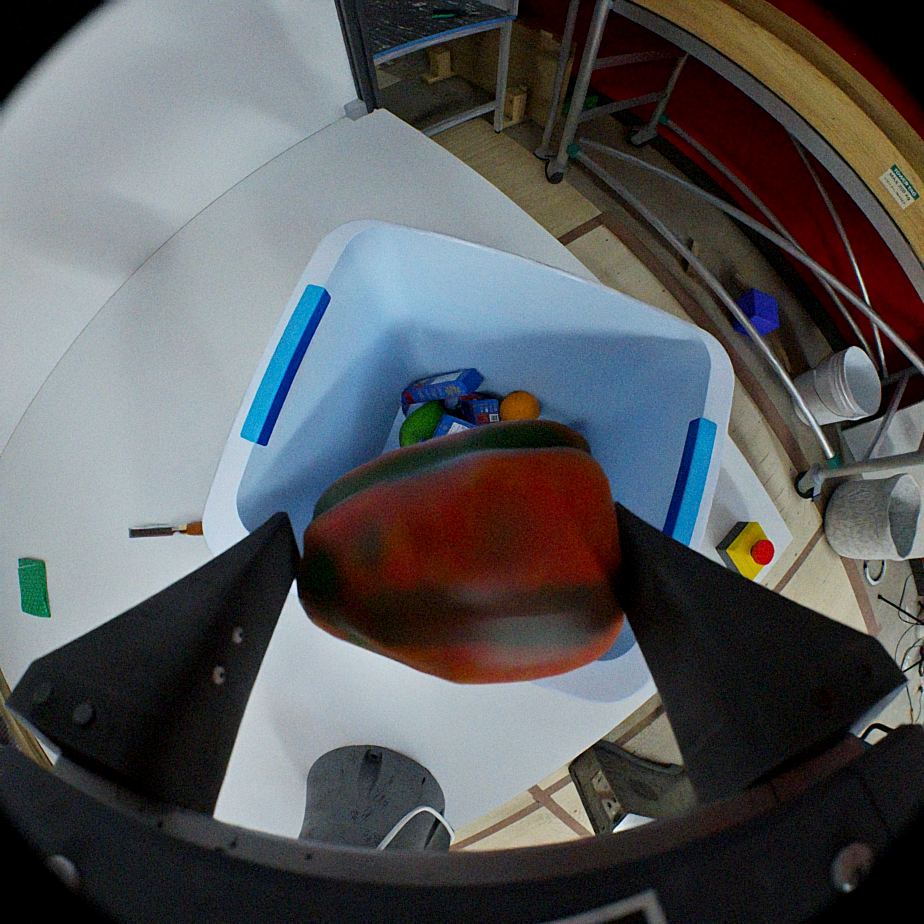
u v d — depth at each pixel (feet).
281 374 0.800
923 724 3.726
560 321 1.027
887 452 3.950
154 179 1.633
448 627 0.254
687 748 0.170
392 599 0.264
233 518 0.769
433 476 0.305
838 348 4.703
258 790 1.662
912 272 1.667
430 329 1.361
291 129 2.045
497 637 0.255
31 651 1.724
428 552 0.262
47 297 1.577
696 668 0.178
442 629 0.255
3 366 1.546
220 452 1.911
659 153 5.314
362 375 1.246
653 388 1.094
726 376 0.804
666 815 2.734
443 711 1.747
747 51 1.560
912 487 3.275
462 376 1.542
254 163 2.103
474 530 0.264
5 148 0.634
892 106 1.298
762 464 4.616
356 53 1.657
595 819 2.960
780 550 1.826
